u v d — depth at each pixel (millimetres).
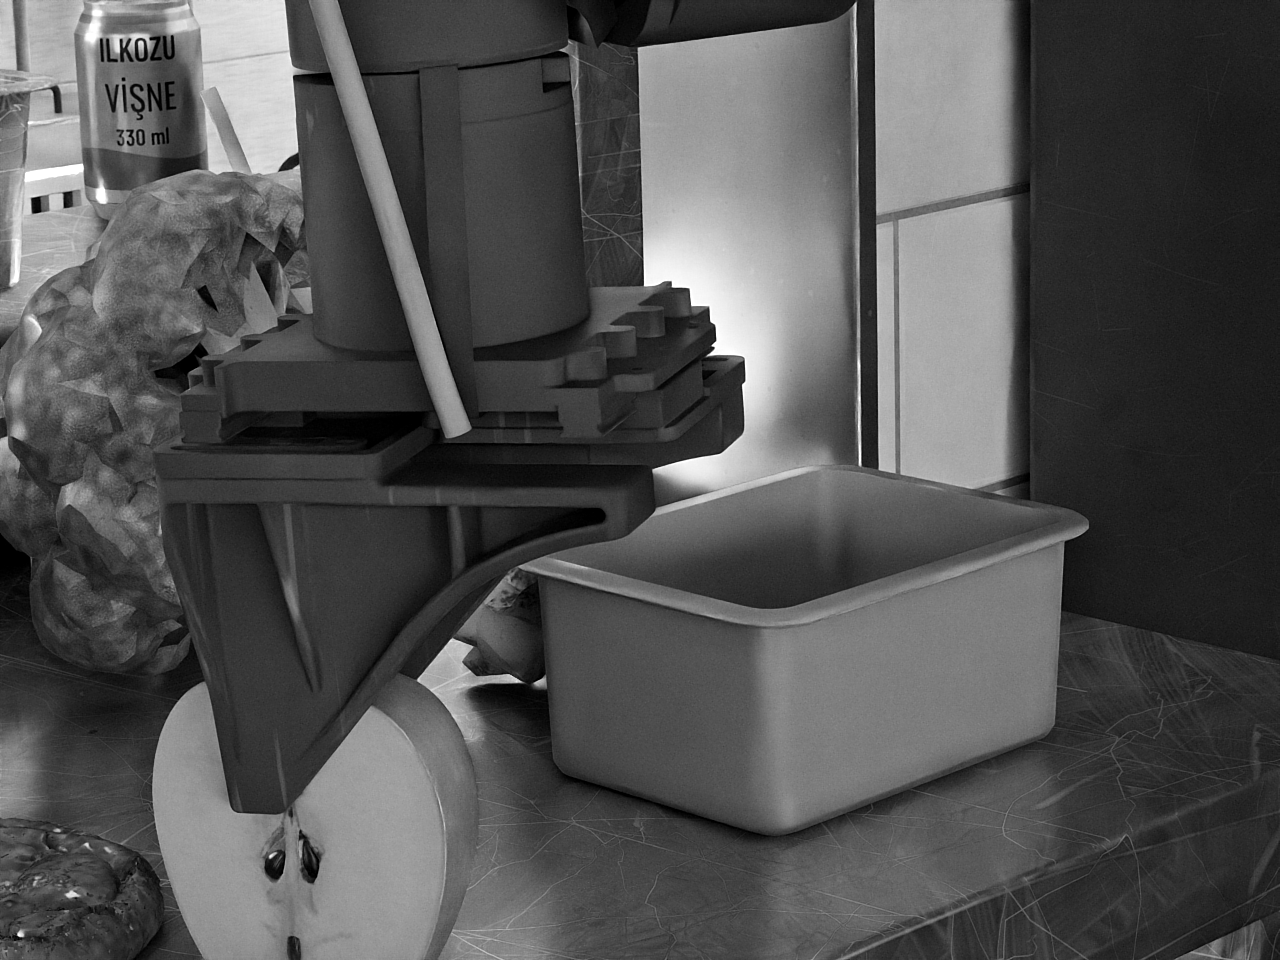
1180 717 958
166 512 720
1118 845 871
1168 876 888
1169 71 1119
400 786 742
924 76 1143
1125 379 1155
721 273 1165
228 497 715
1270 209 1101
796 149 1130
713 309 1171
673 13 730
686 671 879
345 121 707
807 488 986
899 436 1165
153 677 1021
